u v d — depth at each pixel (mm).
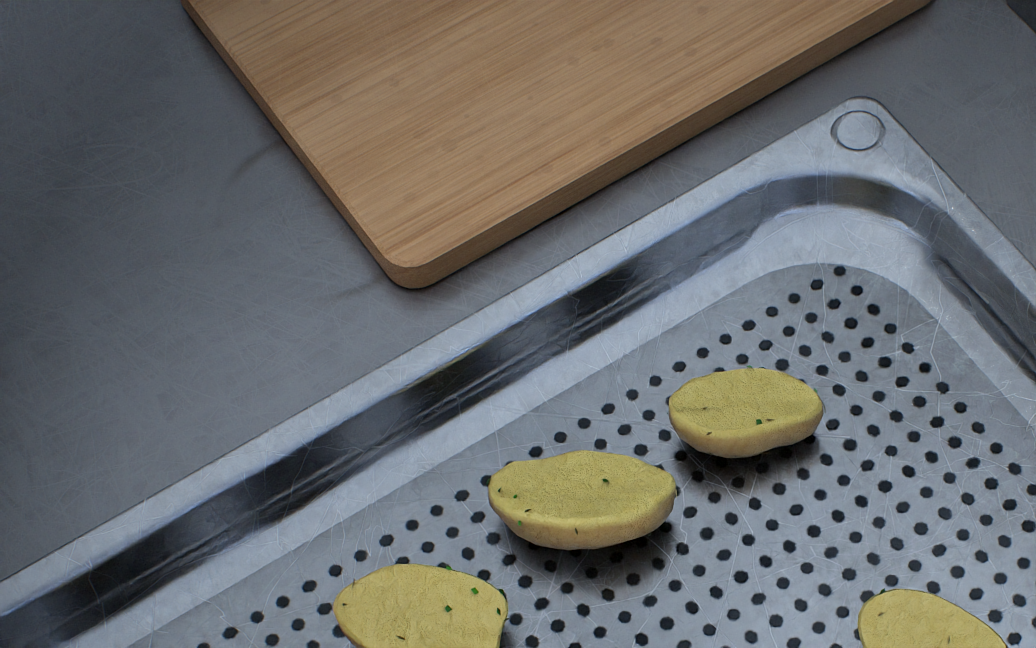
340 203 1009
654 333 986
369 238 996
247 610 926
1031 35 1063
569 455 935
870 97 996
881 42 1064
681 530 938
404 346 988
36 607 895
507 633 917
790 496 945
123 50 1073
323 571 933
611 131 1017
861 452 954
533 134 1017
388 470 952
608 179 1022
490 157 1011
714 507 943
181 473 959
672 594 924
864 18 1049
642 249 965
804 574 927
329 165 1012
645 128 1017
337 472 943
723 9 1050
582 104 1025
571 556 934
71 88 1062
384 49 1043
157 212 1026
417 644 888
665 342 984
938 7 1073
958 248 971
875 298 992
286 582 931
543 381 972
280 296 1001
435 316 994
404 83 1033
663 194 1024
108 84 1063
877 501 943
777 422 932
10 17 1084
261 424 970
